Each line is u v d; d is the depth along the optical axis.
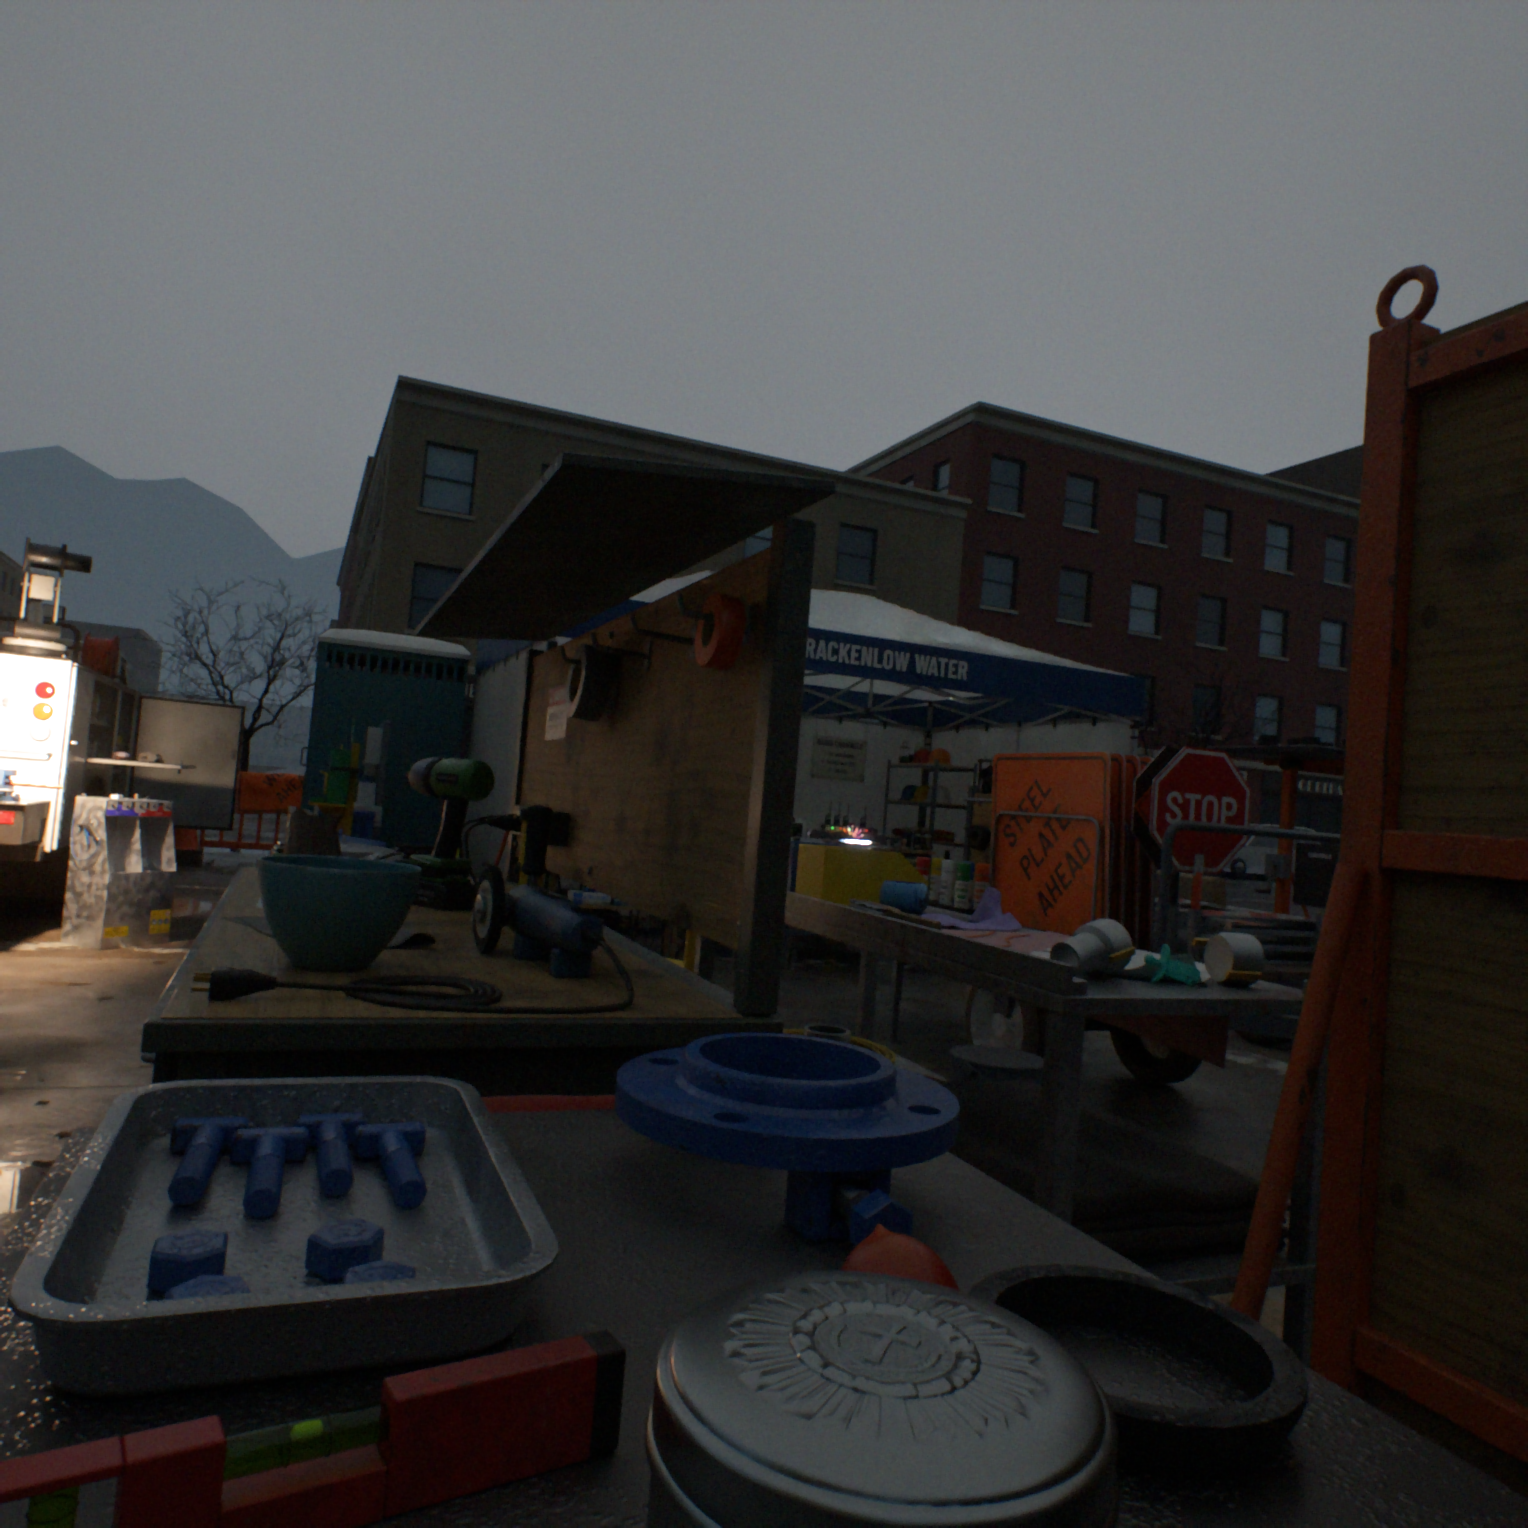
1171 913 4.066
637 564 1.666
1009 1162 1.612
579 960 1.350
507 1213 0.566
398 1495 0.374
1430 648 1.112
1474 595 1.075
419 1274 0.546
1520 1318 0.973
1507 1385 0.978
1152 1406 0.439
